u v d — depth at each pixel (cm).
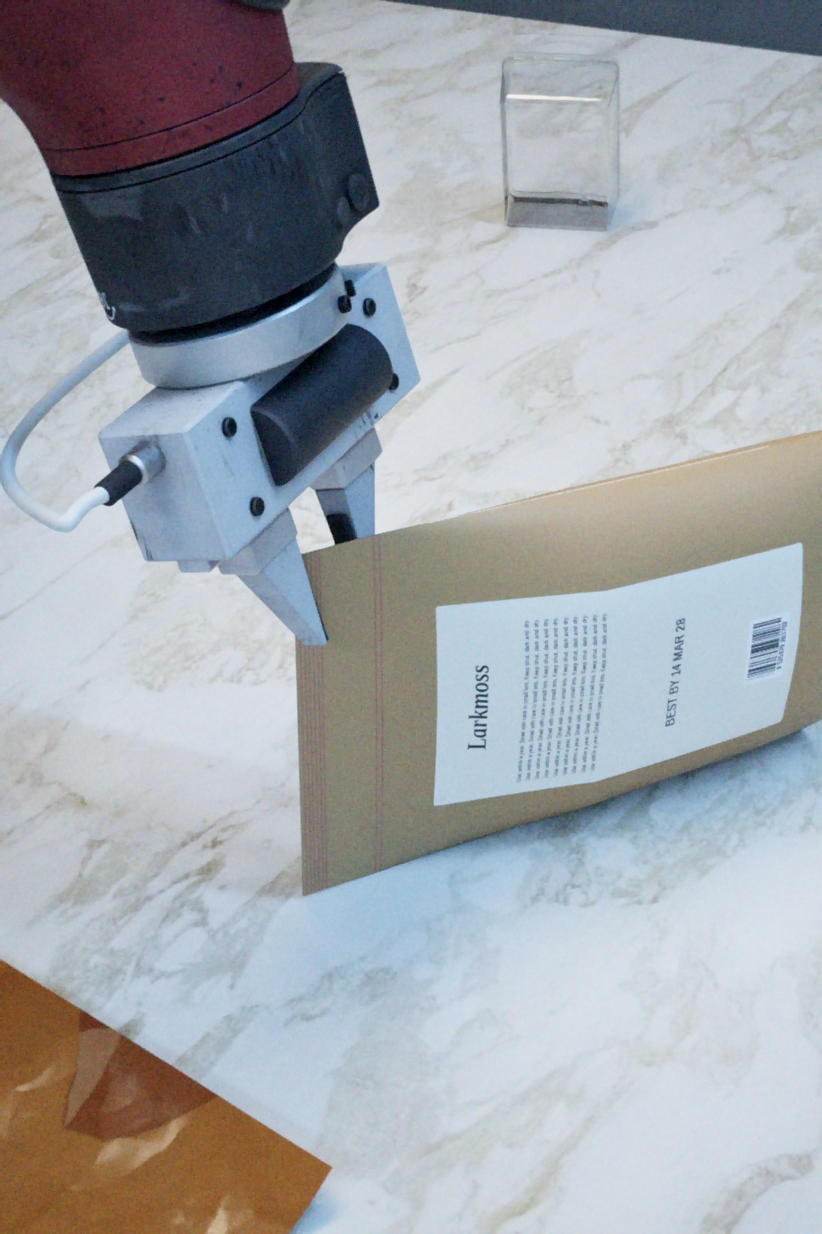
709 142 139.0
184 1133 74.0
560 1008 78.9
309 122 69.8
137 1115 74.9
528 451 109.7
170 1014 79.2
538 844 86.0
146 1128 74.5
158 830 87.4
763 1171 72.6
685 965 80.4
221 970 81.0
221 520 69.2
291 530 74.0
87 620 99.2
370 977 80.4
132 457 67.9
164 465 68.8
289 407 70.7
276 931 82.5
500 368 116.5
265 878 84.9
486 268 125.9
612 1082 76.0
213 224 67.5
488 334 119.6
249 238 68.0
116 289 69.6
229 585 101.0
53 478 109.0
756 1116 74.5
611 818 87.1
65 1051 77.5
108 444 69.5
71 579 101.8
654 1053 77.0
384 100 146.1
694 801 87.8
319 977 80.5
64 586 101.4
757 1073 76.1
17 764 91.0
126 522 105.6
